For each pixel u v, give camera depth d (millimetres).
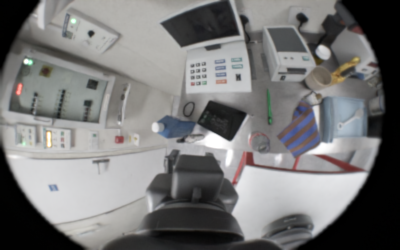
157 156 1383
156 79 1026
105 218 486
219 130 324
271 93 302
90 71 562
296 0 101
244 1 186
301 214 101
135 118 1112
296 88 258
